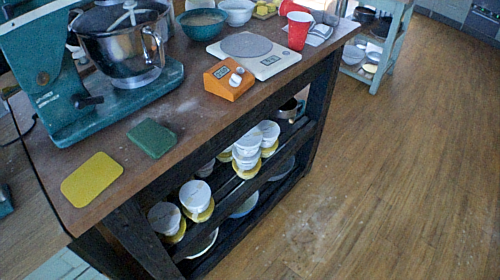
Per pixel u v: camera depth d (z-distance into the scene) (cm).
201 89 68.5
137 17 67.5
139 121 59.7
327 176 166.4
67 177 47.6
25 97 66.7
